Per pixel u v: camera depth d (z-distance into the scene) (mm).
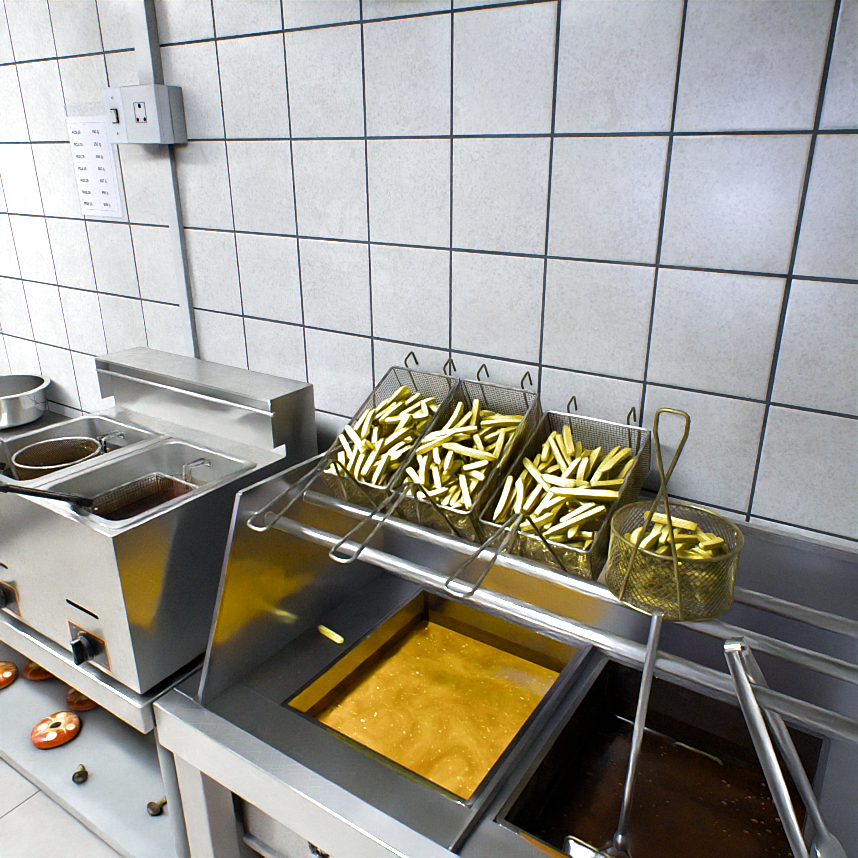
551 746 1216
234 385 1487
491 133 1281
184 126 1684
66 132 1944
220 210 1712
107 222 1968
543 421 1370
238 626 1337
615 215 1205
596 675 1379
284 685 1354
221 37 1553
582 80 1168
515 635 1540
